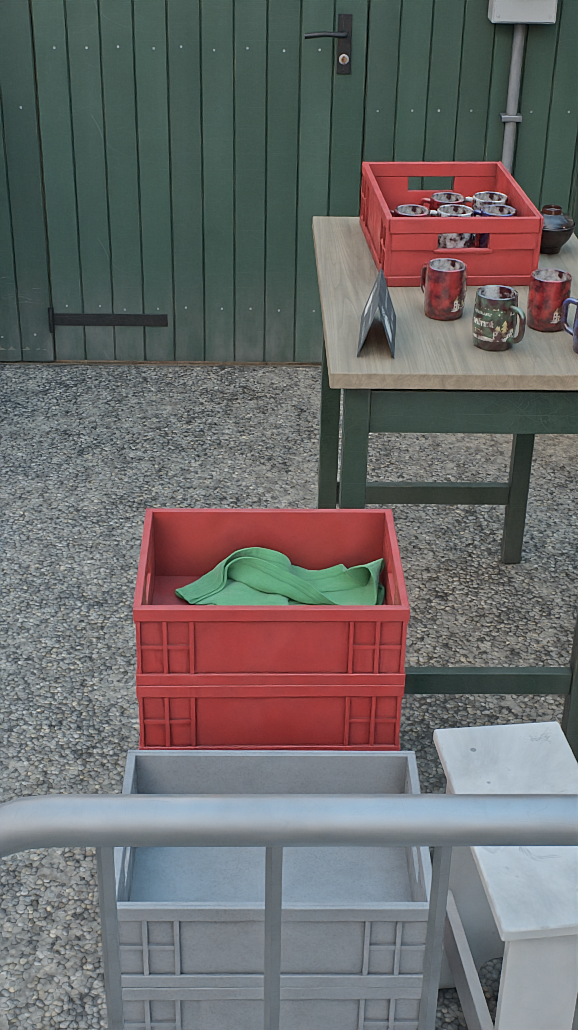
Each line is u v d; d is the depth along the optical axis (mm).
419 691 2685
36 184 4167
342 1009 1772
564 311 2421
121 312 4370
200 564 2300
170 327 4398
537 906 1742
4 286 4320
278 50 3993
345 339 2441
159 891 1867
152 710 2091
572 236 2972
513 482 3319
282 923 1697
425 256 2659
